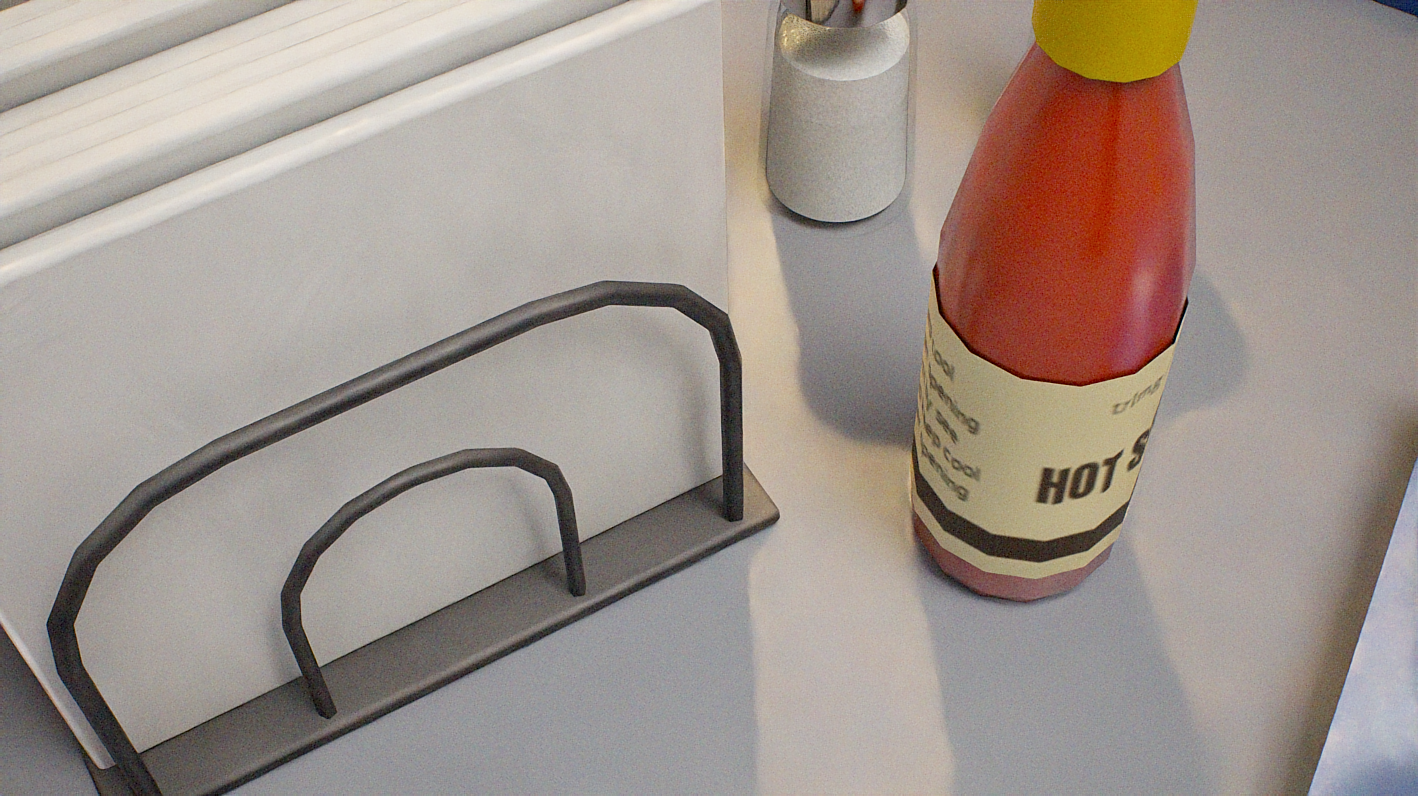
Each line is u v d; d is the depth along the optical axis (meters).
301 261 0.300
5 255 0.273
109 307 0.285
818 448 0.428
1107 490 0.367
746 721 0.386
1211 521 0.413
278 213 0.290
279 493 0.340
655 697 0.390
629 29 0.300
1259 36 0.510
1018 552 0.381
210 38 0.301
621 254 0.341
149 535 0.330
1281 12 0.516
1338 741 0.352
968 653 0.394
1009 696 0.388
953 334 0.343
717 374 0.386
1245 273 0.457
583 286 0.329
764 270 0.462
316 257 0.301
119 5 0.301
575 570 0.391
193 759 0.379
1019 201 0.311
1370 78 0.499
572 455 0.380
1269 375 0.438
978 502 0.372
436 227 0.311
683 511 0.413
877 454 0.427
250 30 0.302
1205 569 0.405
